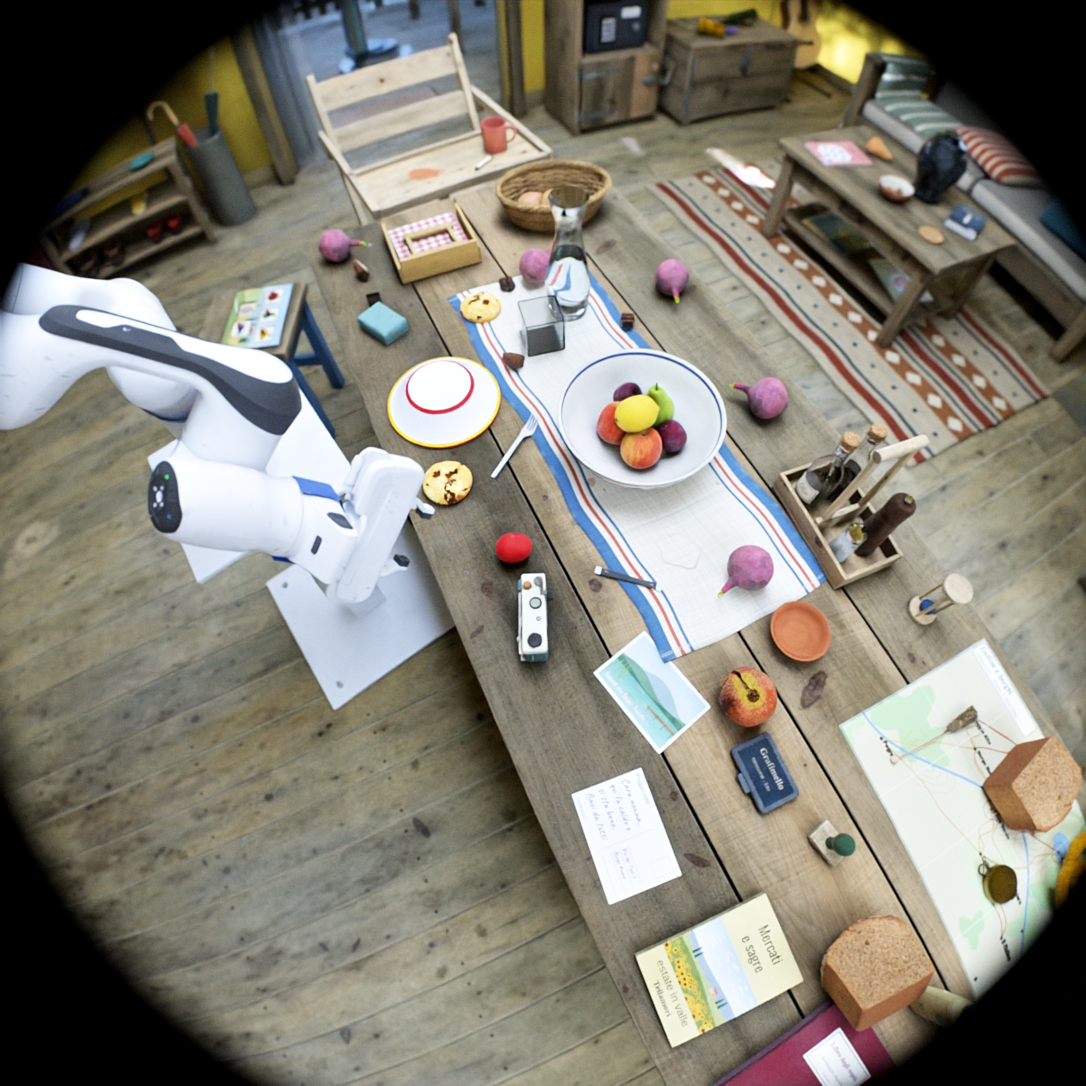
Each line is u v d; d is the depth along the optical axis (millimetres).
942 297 2107
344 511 599
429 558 886
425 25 3683
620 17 2355
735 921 651
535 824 1393
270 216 2529
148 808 1387
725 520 913
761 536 900
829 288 2260
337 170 2697
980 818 705
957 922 646
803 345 2103
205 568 906
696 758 753
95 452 1916
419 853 1361
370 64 3194
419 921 1290
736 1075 574
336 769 1448
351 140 1514
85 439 1944
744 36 2551
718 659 813
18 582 1680
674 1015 605
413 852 1361
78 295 575
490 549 892
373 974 1233
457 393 971
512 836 1380
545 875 1340
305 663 1574
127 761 1440
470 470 958
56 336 404
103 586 1676
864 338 2131
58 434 1960
